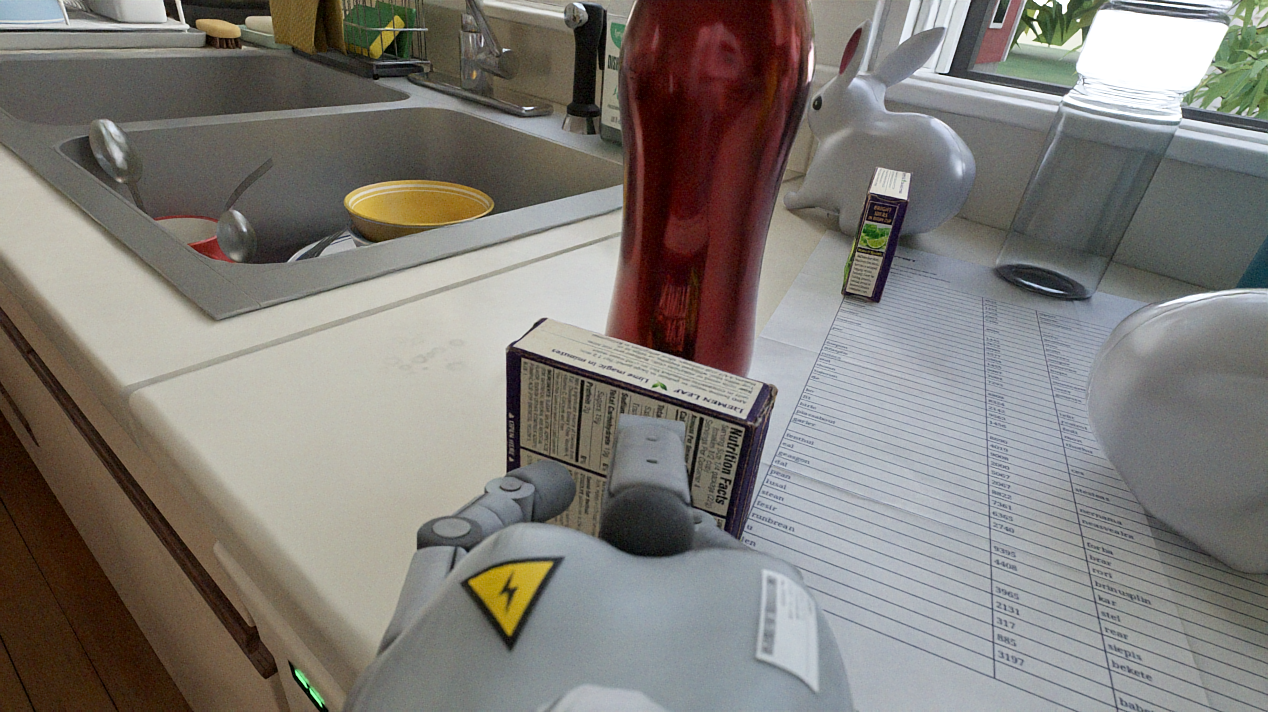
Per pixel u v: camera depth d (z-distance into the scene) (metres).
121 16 0.963
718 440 0.198
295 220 0.761
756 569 0.095
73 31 1.006
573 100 0.778
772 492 0.277
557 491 0.189
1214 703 0.212
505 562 0.090
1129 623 0.236
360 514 0.243
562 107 0.921
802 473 0.289
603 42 0.765
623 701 0.075
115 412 0.316
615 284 0.285
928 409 0.345
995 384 0.375
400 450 0.276
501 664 0.080
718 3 0.208
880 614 0.228
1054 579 0.251
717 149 0.228
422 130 0.836
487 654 0.081
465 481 0.264
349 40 0.968
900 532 0.264
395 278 0.412
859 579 0.241
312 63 1.002
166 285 0.374
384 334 0.353
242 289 0.372
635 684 0.078
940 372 0.380
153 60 0.913
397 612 0.126
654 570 0.094
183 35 0.996
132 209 0.456
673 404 0.199
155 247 0.406
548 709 0.075
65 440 0.740
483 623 0.084
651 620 0.086
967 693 0.206
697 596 0.089
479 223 0.498
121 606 1.205
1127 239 0.574
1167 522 0.264
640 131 0.236
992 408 0.352
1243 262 0.531
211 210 0.689
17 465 1.473
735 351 0.280
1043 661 0.219
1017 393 0.369
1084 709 0.205
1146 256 0.570
